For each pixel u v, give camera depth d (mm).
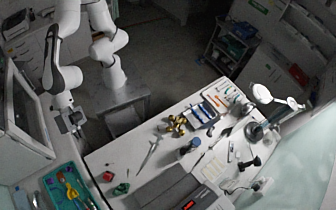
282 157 773
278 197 479
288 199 411
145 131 940
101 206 663
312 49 1265
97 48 720
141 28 3050
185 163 868
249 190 763
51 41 420
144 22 3202
